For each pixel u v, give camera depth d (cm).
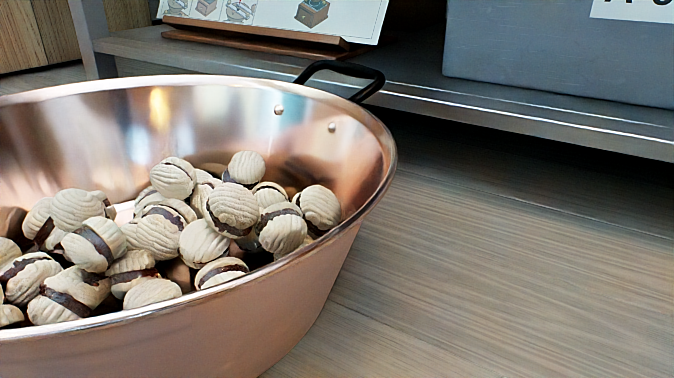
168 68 99.1
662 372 29.6
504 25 48.7
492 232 43.8
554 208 47.9
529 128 42.7
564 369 29.8
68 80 90.0
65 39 97.2
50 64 96.0
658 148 37.9
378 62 61.0
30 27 91.1
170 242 34.2
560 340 31.9
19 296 32.4
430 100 46.8
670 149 37.5
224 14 71.7
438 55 65.0
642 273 38.5
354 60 61.9
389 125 69.3
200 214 42.1
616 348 31.4
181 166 41.5
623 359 30.5
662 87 43.5
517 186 52.1
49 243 36.5
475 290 36.5
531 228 44.5
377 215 46.4
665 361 30.4
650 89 44.1
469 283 37.2
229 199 31.9
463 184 52.4
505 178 53.8
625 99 45.5
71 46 98.5
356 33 60.7
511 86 51.1
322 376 29.1
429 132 66.9
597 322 33.5
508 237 43.1
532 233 43.7
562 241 42.5
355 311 34.4
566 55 46.7
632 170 56.1
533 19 47.0
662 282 37.5
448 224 45.0
